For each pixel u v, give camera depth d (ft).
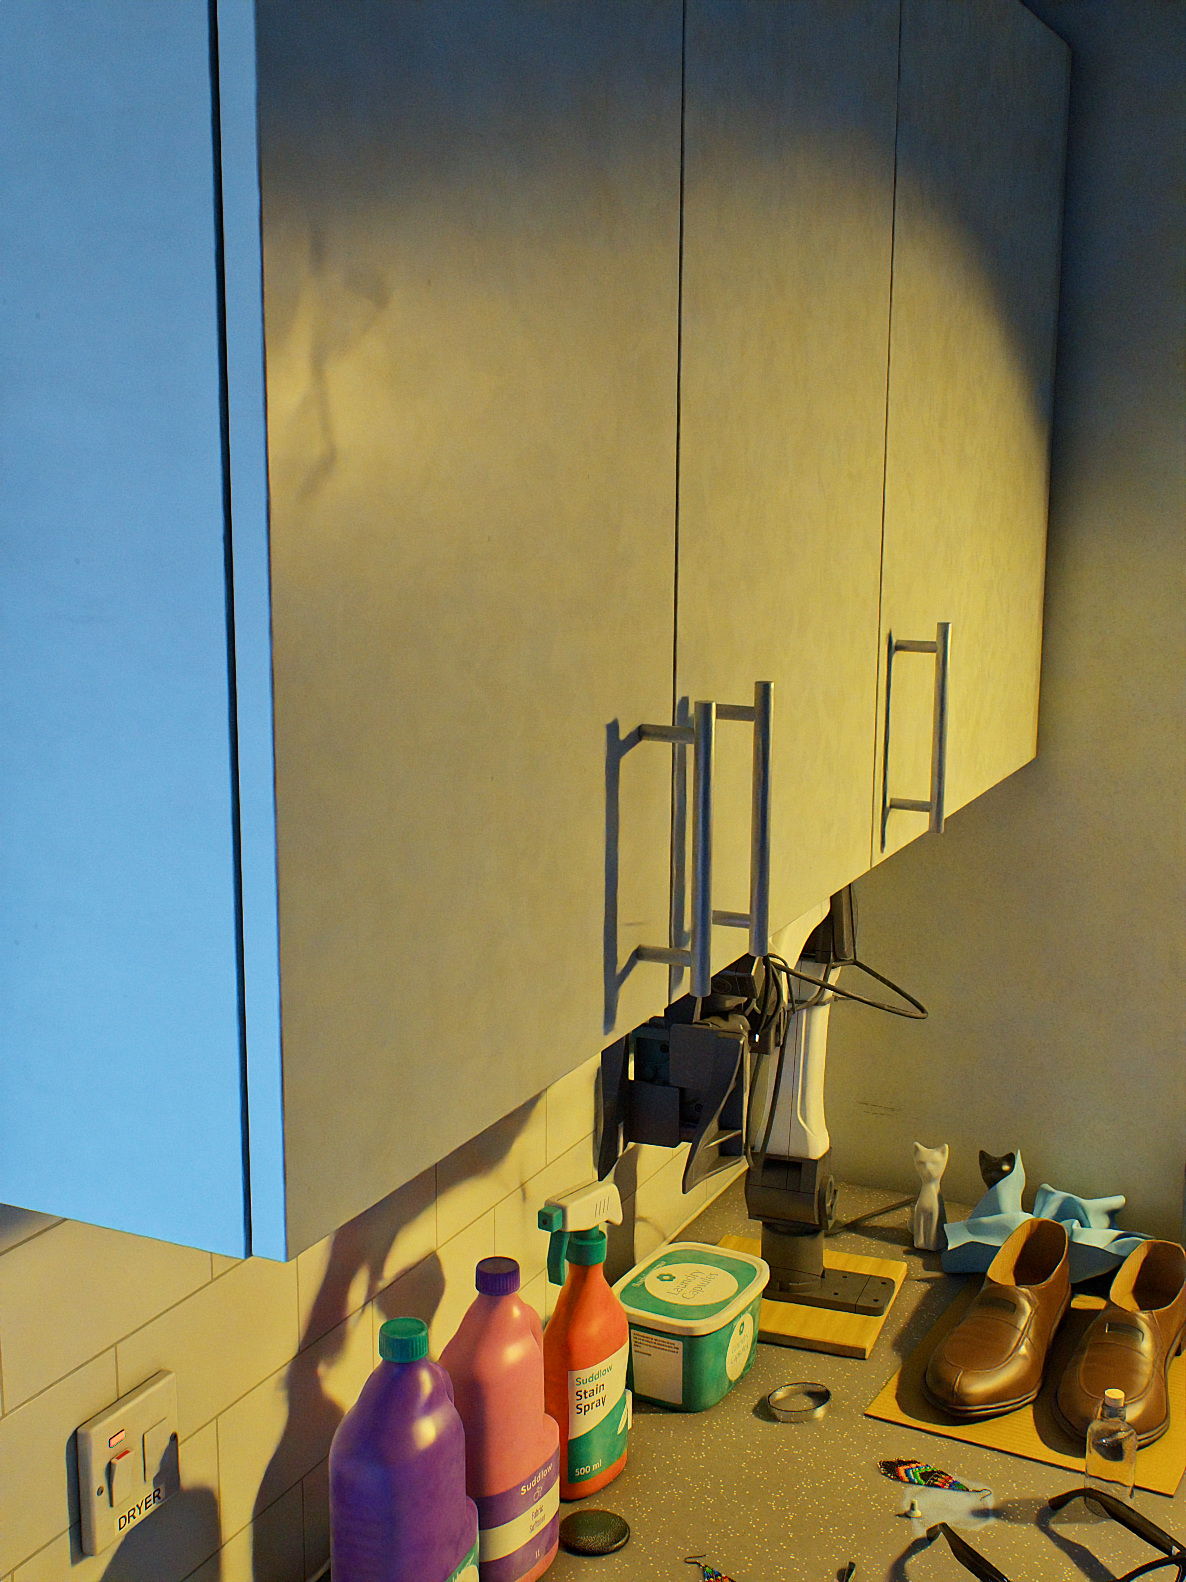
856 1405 5.555
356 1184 2.690
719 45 3.515
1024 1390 5.539
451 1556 4.133
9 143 2.431
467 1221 5.283
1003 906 6.766
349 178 2.456
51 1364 3.732
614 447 3.254
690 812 3.714
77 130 2.382
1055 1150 6.832
